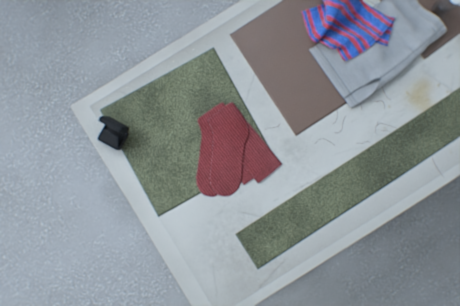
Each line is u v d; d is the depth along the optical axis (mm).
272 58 847
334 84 838
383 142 837
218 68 847
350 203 833
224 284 831
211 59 848
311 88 844
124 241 1593
